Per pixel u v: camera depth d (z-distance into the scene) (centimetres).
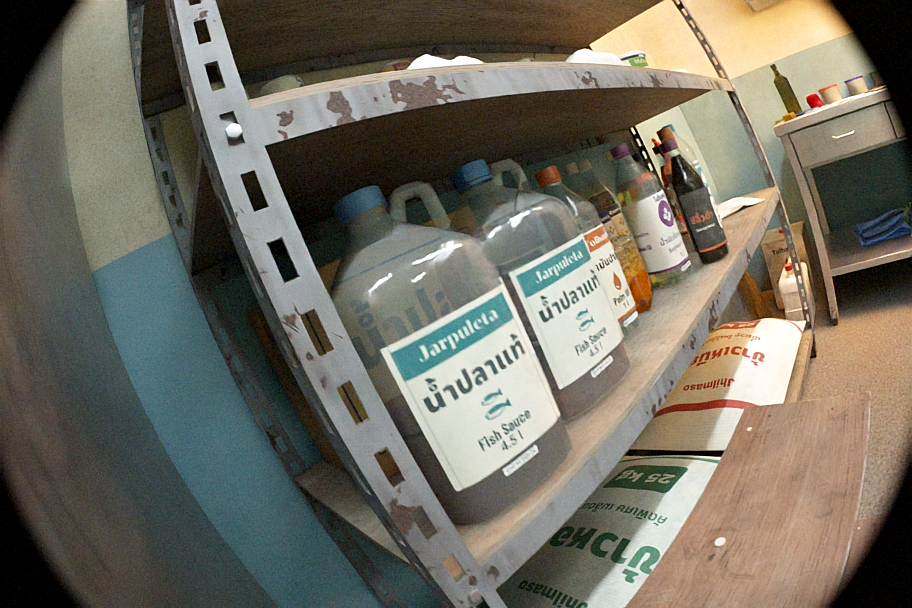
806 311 119.0
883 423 67.6
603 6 106.6
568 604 59.4
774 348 100.4
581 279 47.3
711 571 29.7
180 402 60.4
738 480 39.2
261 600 45.2
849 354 103.8
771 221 178.3
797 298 135.8
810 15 108.2
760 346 102.7
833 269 118.4
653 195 71.1
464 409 34.3
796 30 119.4
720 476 41.8
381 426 28.2
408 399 33.2
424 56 43.8
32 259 19.8
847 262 114.3
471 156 84.1
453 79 37.5
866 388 84.1
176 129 65.1
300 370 27.1
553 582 64.7
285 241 26.7
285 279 74.2
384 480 27.6
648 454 113.2
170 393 59.6
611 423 41.6
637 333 61.6
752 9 127.3
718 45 157.0
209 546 39.5
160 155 63.0
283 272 74.2
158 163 61.8
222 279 66.4
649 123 163.3
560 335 45.1
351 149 47.2
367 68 90.5
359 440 27.2
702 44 109.4
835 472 29.0
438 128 54.9
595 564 63.9
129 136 59.4
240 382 65.8
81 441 18.2
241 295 69.4
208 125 24.4
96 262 54.6
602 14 113.1
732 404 92.7
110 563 12.4
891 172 110.3
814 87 127.8
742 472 39.9
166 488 37.0
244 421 66.0
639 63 83.9
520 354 37.4
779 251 157.5
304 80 81.3
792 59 129.9
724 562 29.7
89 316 37.2
